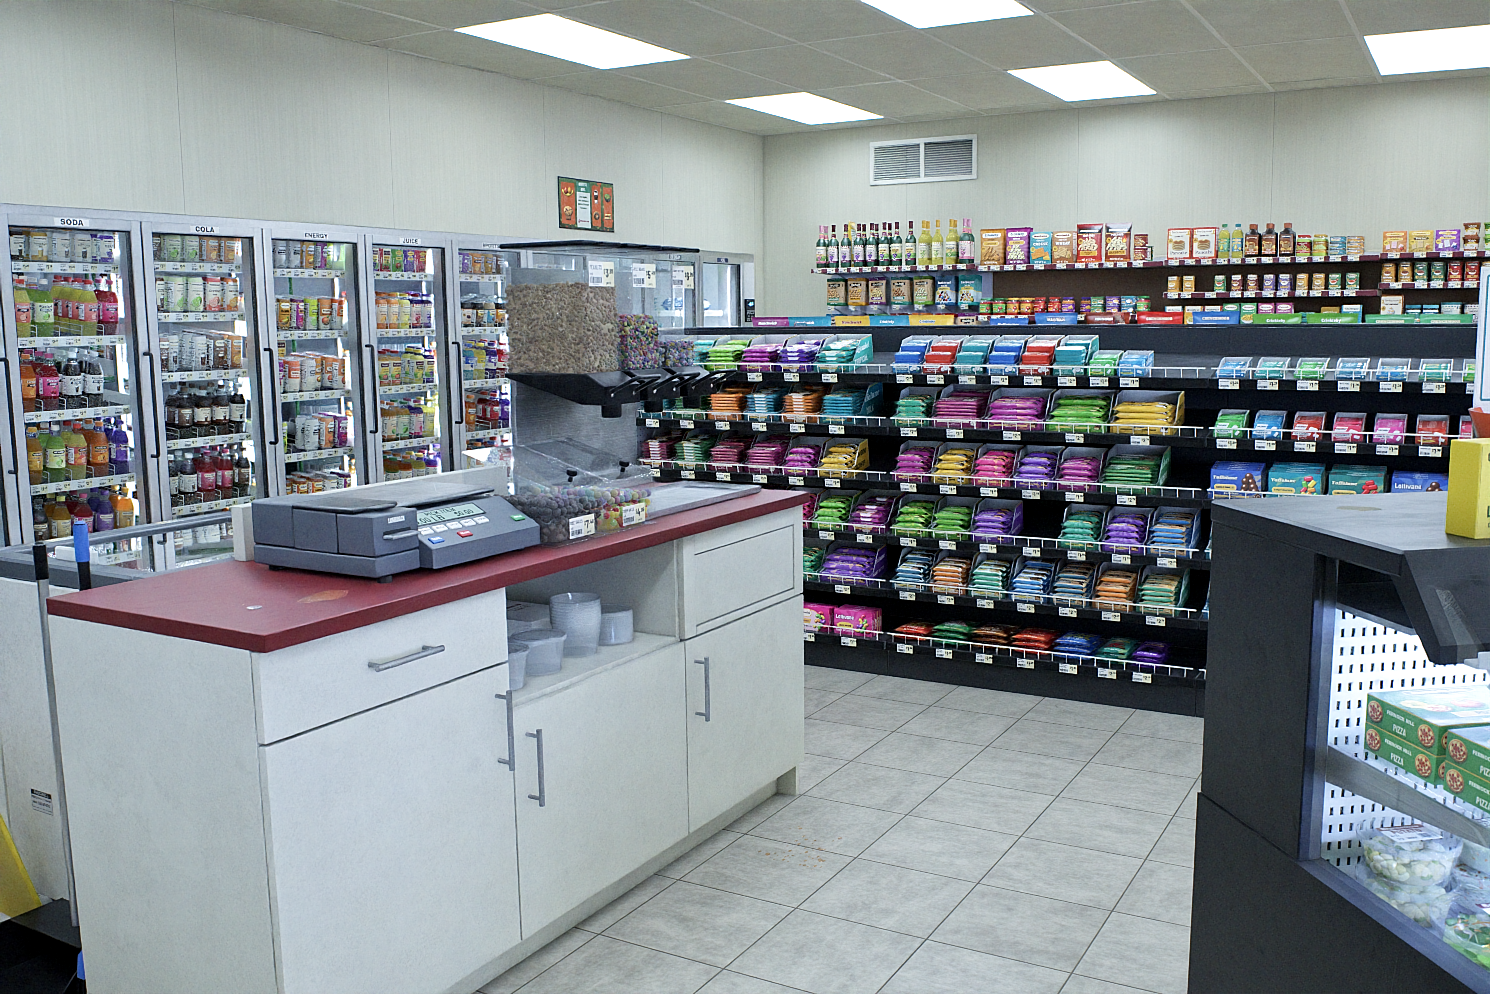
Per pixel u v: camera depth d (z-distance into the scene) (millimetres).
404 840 2265
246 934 2074
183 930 2160
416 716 2274
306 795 2066
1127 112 8275
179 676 2071
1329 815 1652
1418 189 7503
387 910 2238
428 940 2332
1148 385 4207
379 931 2224
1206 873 1753
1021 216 8711
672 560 3008
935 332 4949
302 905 2071
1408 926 1367
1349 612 1482
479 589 2370
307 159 5972
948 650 4655
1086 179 8462
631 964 2678
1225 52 6660
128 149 5178
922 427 4621
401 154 6483
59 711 2260
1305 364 4071
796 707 3549
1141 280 8308
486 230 7065
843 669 4919
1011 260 8410
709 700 3070
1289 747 1550
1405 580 1323
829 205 9404
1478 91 7281
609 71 7042
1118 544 4321
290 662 2023
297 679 2037
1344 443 3930
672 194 8616
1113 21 5952
